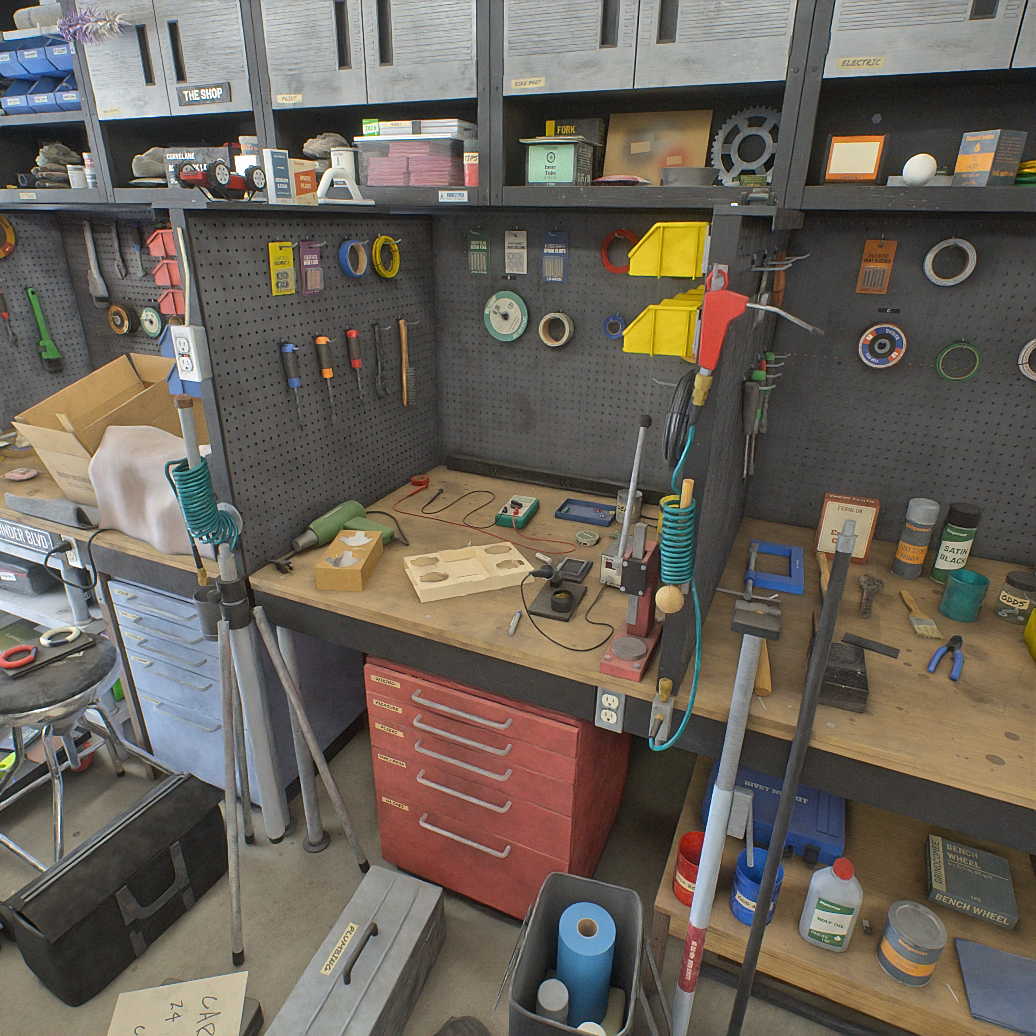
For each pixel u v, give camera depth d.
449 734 1.573
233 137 2.312
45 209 2.818
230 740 1.593
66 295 2.907
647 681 1.325
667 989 1.711
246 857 2.045
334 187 1.893
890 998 1.388
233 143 2.101
